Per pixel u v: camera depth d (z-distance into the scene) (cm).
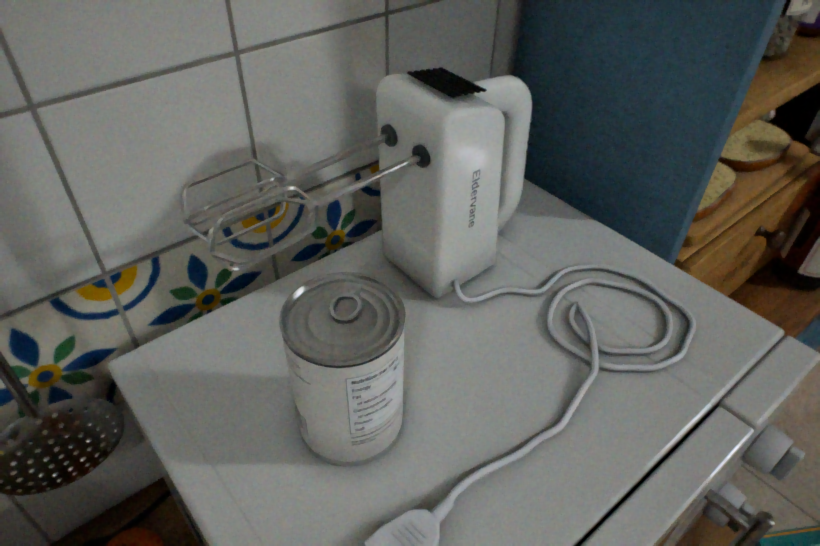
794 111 132.4
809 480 162.2
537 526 37.5
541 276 54.8
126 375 45.7
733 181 73.2
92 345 52.4
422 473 40.1
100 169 44.7
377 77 57.2
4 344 47.1
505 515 38.0
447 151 41.9
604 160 64.6
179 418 42.9
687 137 56.1
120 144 44.7
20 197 42.1
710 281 75.1
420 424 42.9
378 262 55.9
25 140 40.4
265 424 42.7
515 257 56.8
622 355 48.0
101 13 39.3
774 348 49.2
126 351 55.2
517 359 47.5
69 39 38.9
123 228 48.5
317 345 34.3
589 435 42.4
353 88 56.1
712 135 54.1
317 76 52.8
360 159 61.6
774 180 77.6
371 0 52.2
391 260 55.1
